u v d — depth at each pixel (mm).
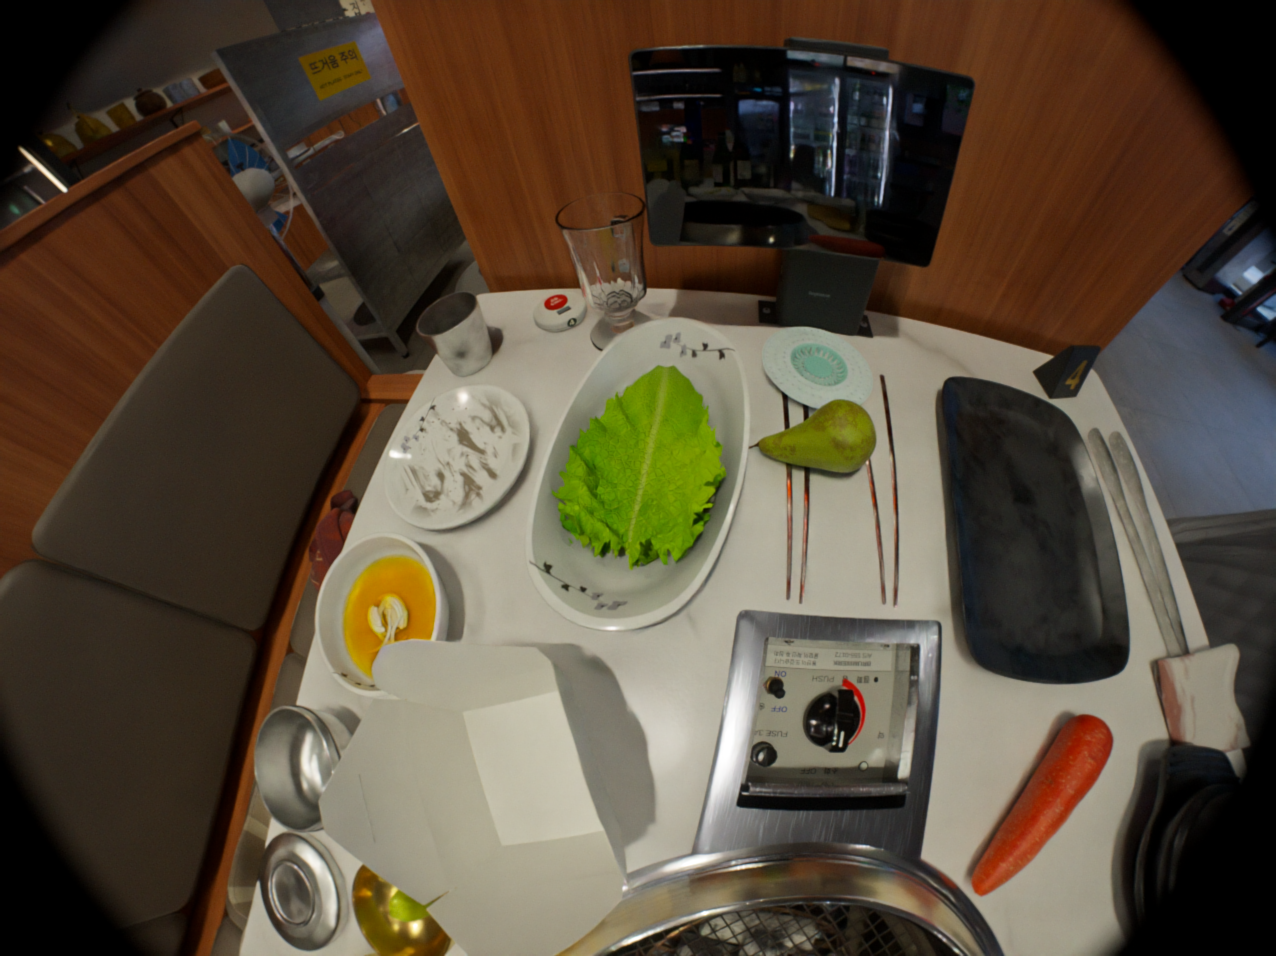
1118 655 171
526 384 413
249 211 464
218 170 379
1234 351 1024
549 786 229
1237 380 933
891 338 387
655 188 268
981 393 319
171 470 406
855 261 314
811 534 298
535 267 491
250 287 506
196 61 1125
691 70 189
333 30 709
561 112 303
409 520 329
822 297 361
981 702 205
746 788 222
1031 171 213
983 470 290
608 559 301
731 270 443
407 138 1234
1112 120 145
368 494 374
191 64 1109
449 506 344
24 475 213
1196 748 114
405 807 163
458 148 343
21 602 200
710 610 282
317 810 203
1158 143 138
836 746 222
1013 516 263
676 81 197
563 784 229
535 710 259
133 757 285
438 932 161
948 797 176
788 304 381
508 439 370
